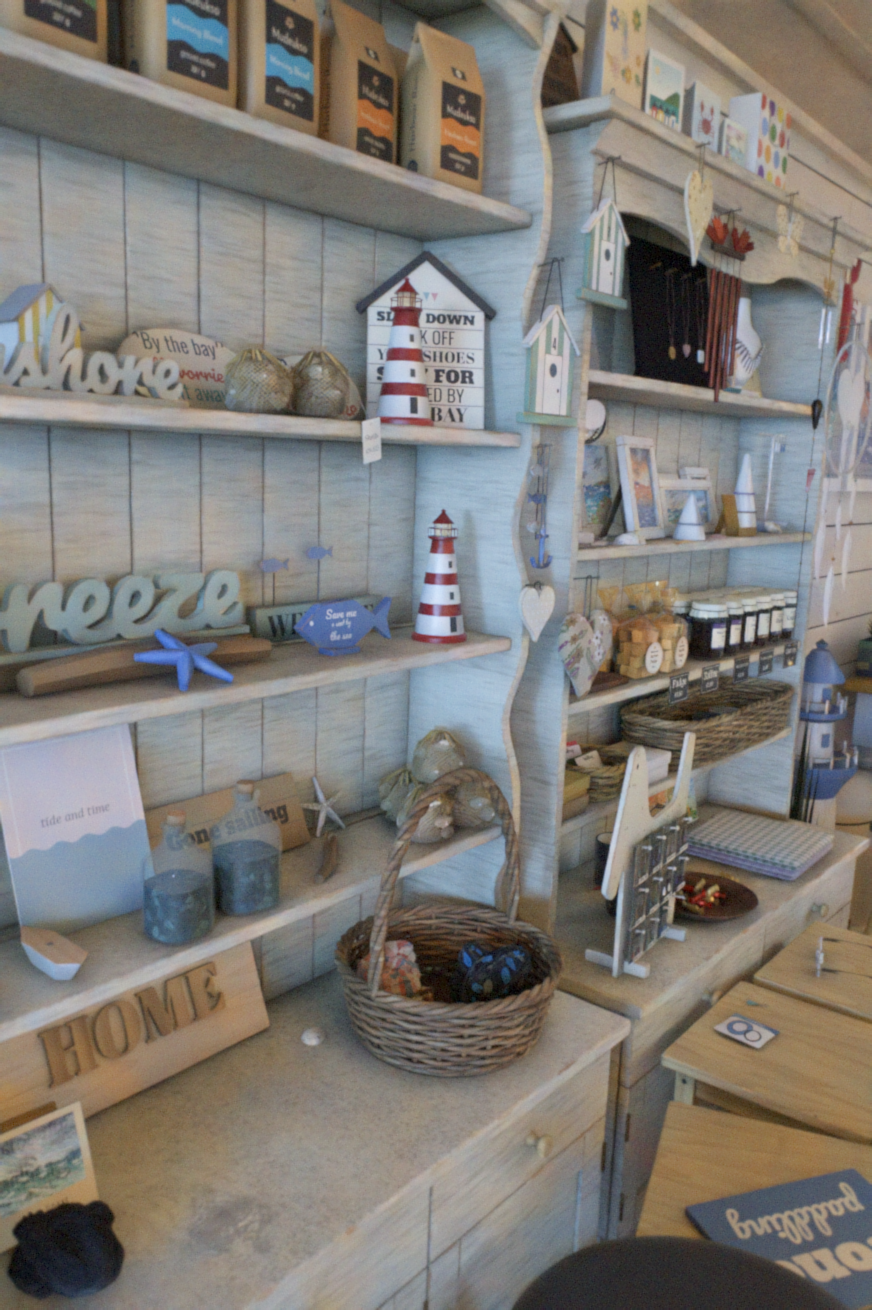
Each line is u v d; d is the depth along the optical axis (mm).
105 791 1274
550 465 1666
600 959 1800
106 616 1215
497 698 1614
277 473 1444
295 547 1489
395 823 1627
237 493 1396
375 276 1531
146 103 1002
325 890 1365
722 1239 1264
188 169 1230
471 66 1364
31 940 1140
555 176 1596
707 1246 1064
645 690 1932
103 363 1054
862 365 3052
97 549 1249
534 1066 1438
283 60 1120
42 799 1213
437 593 1508
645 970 1755
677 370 1974
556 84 1723
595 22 1581
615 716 2271
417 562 1684
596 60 1572
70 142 1138
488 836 1613
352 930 1563
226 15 1062
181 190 1263
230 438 1374
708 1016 1802
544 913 1784
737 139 1981
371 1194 1176
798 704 2527
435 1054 1383
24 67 919
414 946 1647
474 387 1507
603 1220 1785
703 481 2216
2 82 958
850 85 2338
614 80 1566
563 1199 1550
